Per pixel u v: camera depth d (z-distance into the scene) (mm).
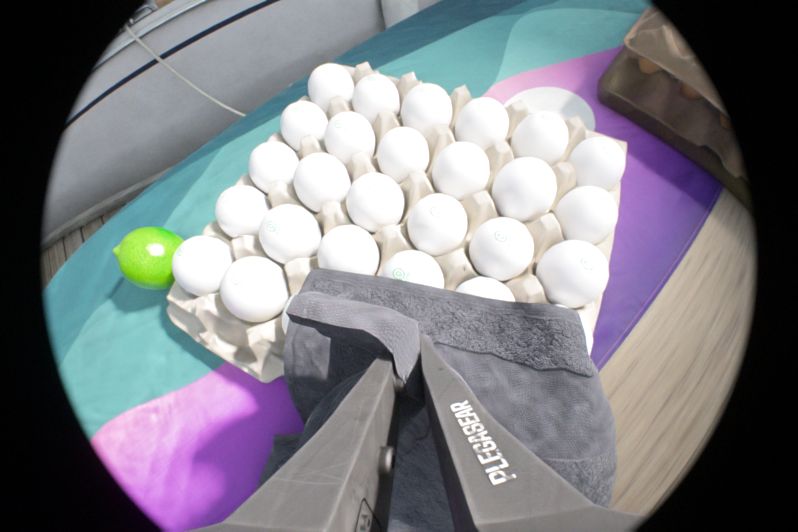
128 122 1457
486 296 172
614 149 204
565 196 209
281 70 1739
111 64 1164
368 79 248
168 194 292
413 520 159
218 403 214
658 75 248
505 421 141
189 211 282
